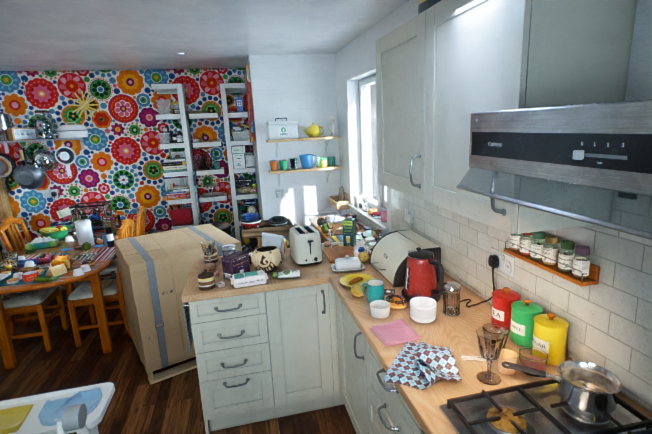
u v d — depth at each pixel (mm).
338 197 4288
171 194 4503
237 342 2243
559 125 760
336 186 4295
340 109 4004
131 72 4409
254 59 3859
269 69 3907
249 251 4051
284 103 4003
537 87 1062
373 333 1622
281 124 3839
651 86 1059
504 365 1186
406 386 1293
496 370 1353
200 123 4666
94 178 4543
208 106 4647
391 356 1459
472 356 1427
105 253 3438
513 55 1064
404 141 1803
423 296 1847
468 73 1280
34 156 4193
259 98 3941
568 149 744
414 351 1481
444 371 1348
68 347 3419
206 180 4810
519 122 863
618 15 1070
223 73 4611
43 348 3428
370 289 1859
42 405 1623
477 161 1024
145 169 4639
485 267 1840
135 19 2461
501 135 923
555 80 1070
